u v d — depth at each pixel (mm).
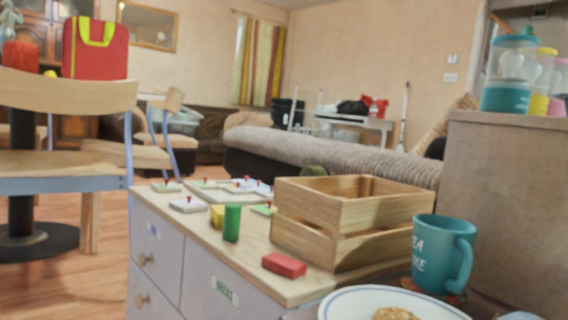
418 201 709
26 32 3531
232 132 1456
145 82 4655
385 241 662
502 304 540
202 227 745
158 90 2178
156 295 880
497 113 587
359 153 1014
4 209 2185
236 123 4809
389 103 4044
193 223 763
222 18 5174
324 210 604
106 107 1282
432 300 494
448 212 656
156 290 881
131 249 1018
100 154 1619
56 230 1911
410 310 480
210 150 4338
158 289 873
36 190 1218
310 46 5526
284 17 5837
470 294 562
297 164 1140
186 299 759
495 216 597
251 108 5721
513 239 577
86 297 1358
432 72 4064
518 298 572
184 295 766
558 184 534
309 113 5536
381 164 926
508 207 583
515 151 576
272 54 5705
